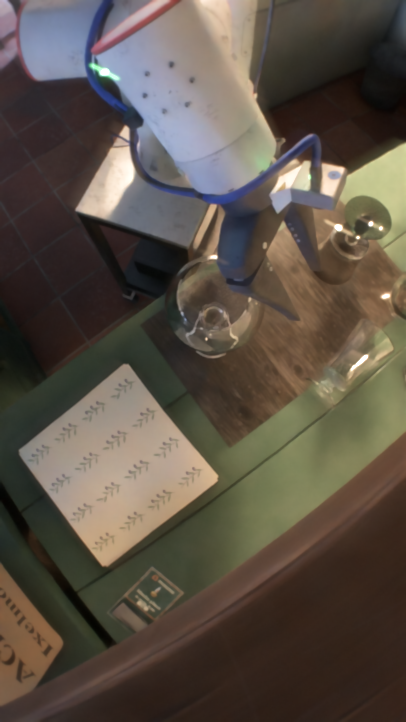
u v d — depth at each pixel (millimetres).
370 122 1768
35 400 633
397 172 712
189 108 224
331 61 1628
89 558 592
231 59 220
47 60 269
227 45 227
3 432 623
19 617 502
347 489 122
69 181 1689
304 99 1784
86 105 1768
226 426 629
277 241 680
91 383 638
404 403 637
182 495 599
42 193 1679
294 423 631
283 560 106
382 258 678
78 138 1731
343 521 106
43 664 462
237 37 546
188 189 307
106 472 604
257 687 97
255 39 1250
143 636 113
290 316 428
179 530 602
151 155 832
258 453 623
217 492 612
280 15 1184
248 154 260
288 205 340
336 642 99
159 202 886
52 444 609
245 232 314
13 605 513
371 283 670
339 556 103
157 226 876
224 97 225
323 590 102
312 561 103
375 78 1608
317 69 1637
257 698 96
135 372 642
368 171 710
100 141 1727
